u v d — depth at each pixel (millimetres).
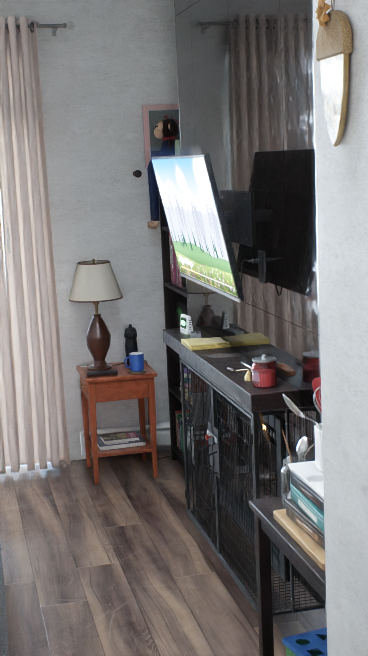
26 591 4231
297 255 3261
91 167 5822
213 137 4158
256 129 3580
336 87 1898
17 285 5634
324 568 2346
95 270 5548
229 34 3815
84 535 4832
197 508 4461
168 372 5879
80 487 5546
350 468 2029
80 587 4245
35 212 5600
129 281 5972
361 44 1813
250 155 3675
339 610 2158
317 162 2072
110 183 5860
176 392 5767
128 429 6046
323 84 1961
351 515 2044
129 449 5643
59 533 4873
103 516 5078
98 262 5727
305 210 3154
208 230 3626
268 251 3557
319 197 2077
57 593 4197
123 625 3882
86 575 4365
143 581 4276
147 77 5818
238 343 4036
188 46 4447
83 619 3948
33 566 4489
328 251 2051
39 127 5610
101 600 4111
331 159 1996
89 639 3782
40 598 4156
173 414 5925
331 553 2178
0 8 5579
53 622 3935
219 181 4121
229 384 3560
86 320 5948
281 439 3559
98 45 5728
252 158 3654
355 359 1957
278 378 3529
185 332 4498
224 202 4027
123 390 5547
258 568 2854
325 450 2162
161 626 3860
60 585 4275
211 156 4213
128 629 3847
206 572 4339
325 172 2033
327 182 2026
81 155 5798
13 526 4996
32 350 5775
